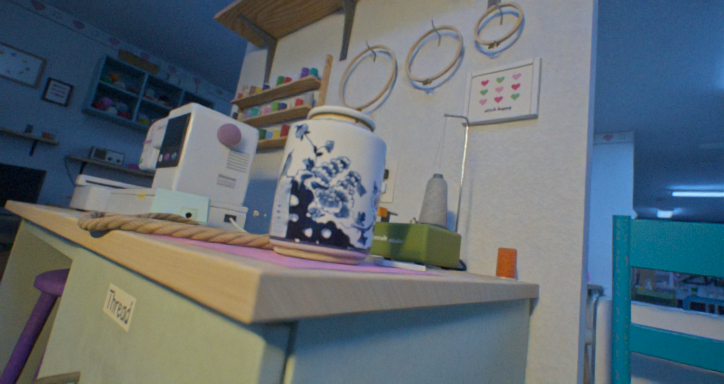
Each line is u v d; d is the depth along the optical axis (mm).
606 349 735
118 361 265
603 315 751
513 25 754
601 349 739
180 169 740
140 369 238
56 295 685
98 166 2921
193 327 207
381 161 285
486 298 376
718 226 542
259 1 1201
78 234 357
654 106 2854
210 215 791
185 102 3473
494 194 692
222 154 812
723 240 537
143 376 233
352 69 1068
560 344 563
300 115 1156
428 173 802
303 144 263
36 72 2603
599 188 3378
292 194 257
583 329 605
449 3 884
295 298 164
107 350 285
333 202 252
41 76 2635
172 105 3319
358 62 1057
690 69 2323
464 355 354
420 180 812
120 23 2815
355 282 199
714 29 1950
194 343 202
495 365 434
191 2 2409
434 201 598
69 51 2763
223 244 294
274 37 1403
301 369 180
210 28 2693
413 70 907
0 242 2336
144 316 255
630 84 2596
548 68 683
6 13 2485
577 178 605
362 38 1073
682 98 2677
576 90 640
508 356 479
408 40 945
